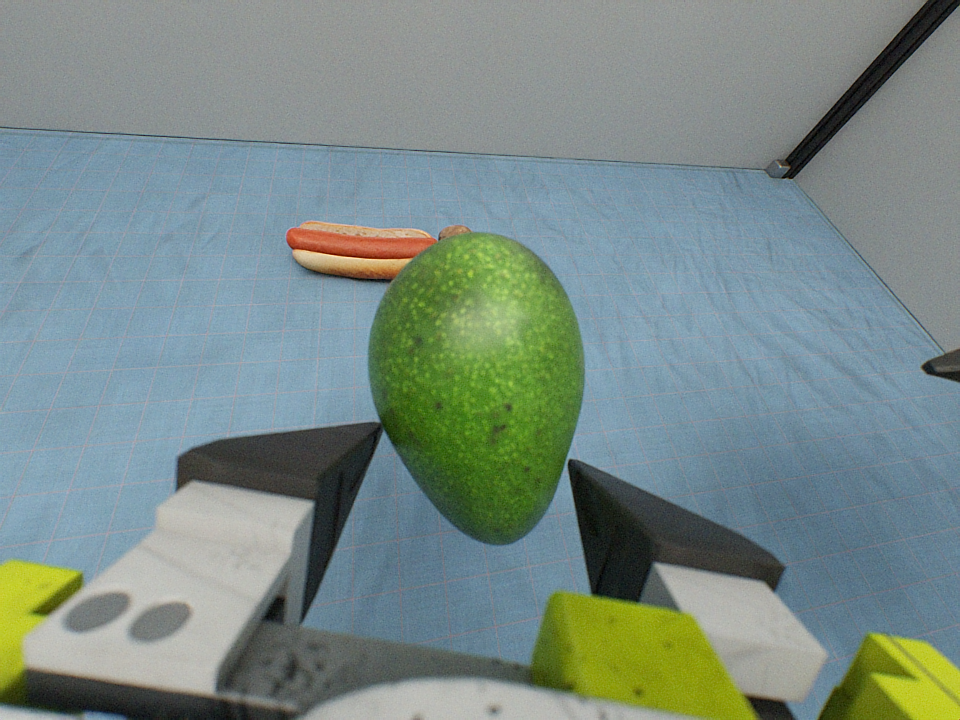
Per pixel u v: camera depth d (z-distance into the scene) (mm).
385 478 263
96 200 348
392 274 330
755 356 375
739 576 74
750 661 61
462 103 422
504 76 405
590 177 488
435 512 257
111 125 388
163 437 255
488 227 410
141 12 320
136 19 323
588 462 292
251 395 279
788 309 417
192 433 259
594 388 327
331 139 434
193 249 337
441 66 388
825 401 359
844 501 309
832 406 357
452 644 222
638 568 78
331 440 97
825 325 413
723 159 541
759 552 77
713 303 404
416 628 224
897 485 324
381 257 332
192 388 275
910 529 305
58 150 372
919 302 438
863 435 346
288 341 305
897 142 449
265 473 70
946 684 60
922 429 360
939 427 364
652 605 71
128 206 350
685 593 67
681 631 53
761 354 377
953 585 287
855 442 340
